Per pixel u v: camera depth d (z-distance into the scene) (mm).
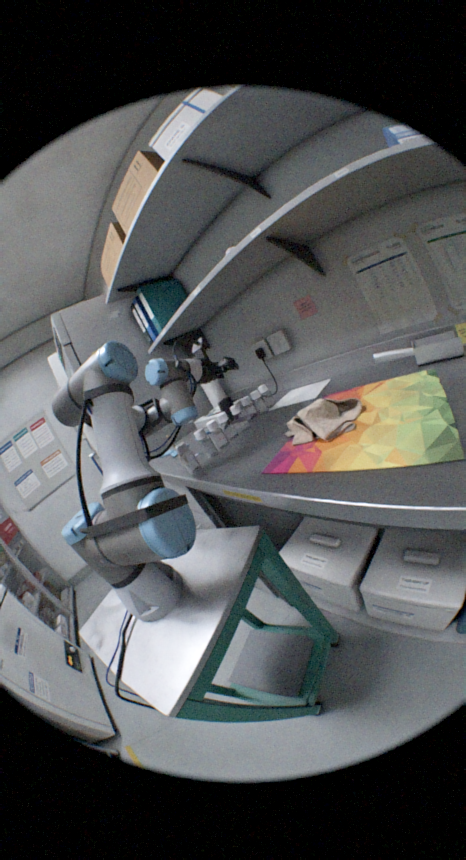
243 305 901
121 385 285
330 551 686
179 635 235
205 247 812
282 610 918
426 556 431
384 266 469
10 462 1562
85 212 894
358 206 340
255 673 444
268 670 442
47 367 1902
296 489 322
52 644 599
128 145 435
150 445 1105
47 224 730
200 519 826
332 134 197
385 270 475
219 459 602
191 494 699
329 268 588
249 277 712
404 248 389
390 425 323
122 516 222
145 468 268
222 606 267
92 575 1921
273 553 412
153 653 209
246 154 323
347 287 592
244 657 517
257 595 1076
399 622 463
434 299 423
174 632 243
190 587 327
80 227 1024
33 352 1772
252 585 330
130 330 1062
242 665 487
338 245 515
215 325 1076
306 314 749
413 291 455
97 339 947
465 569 324
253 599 1060
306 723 305
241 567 328
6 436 1557
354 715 264
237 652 765
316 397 667
